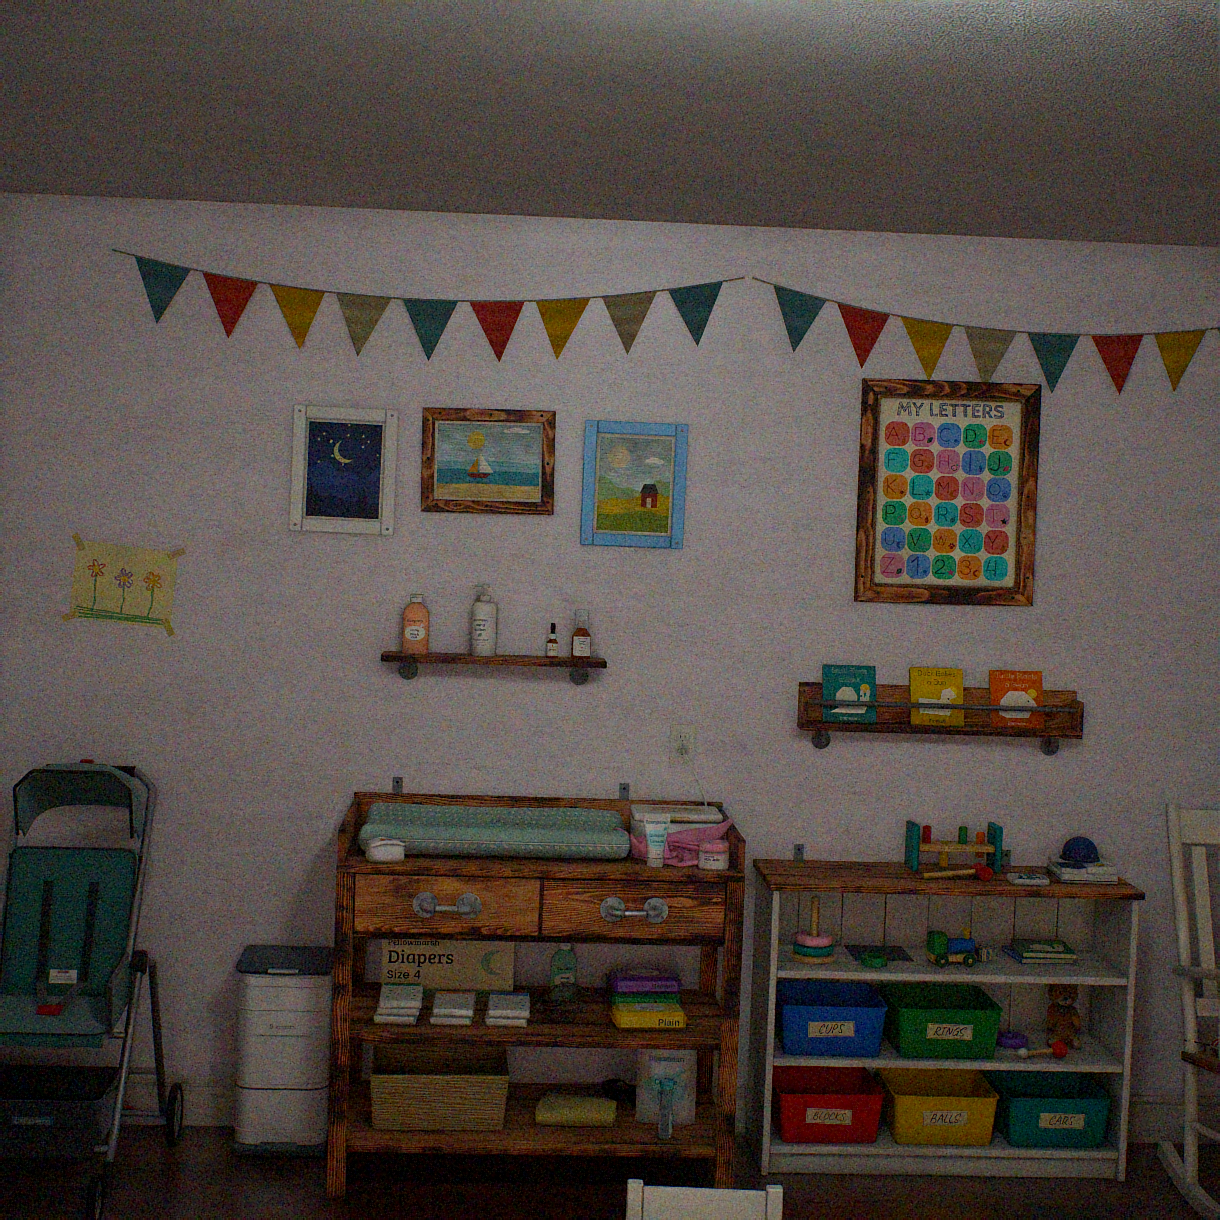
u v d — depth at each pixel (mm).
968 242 5417
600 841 4995
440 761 5417
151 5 3187
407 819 5271
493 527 5388
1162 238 5329
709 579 5430
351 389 5345
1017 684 5468
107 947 5049
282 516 5354
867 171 4468
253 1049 5161
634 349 5382
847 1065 5186
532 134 4172
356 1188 4976
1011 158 4245
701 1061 5460
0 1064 5153
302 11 3190
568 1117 5086
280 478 5348
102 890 5081
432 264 5338
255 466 5343
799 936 5272
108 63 3631
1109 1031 5355
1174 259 5452
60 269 5283
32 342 5290
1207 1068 4980
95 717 5357
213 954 5413
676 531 5398
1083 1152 5236
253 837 5400
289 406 5338
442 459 5361
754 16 3116
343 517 5355
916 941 5508
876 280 5409
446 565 5387
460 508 5361
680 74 3548
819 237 5393
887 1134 5320
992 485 5451
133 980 4949
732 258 5383
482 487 5372
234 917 5410
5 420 5298
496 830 4990
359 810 5347
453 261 5341
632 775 5450
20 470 5308
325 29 3307
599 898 4899
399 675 5397
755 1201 3564
